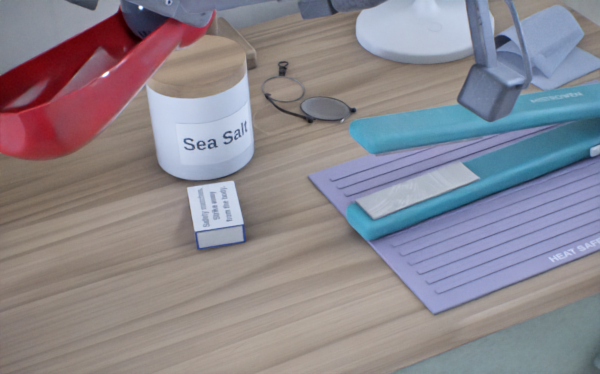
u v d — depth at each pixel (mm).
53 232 897
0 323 816
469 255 839
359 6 588
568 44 1059
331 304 811
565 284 815
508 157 905
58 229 900
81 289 840
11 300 835
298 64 1084
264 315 806
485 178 885
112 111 653
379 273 835
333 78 1060
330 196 909
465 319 791
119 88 651
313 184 928
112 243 882
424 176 887
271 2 1183
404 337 780
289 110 1020
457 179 881
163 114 910
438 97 1023
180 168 933
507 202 887
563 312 861
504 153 910
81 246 881
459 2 1132
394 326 789
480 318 794
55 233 896
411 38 1081
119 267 858
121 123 1019
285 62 1084
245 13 1176
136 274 850
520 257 833
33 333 805
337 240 868
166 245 876
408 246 853
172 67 910
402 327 788
